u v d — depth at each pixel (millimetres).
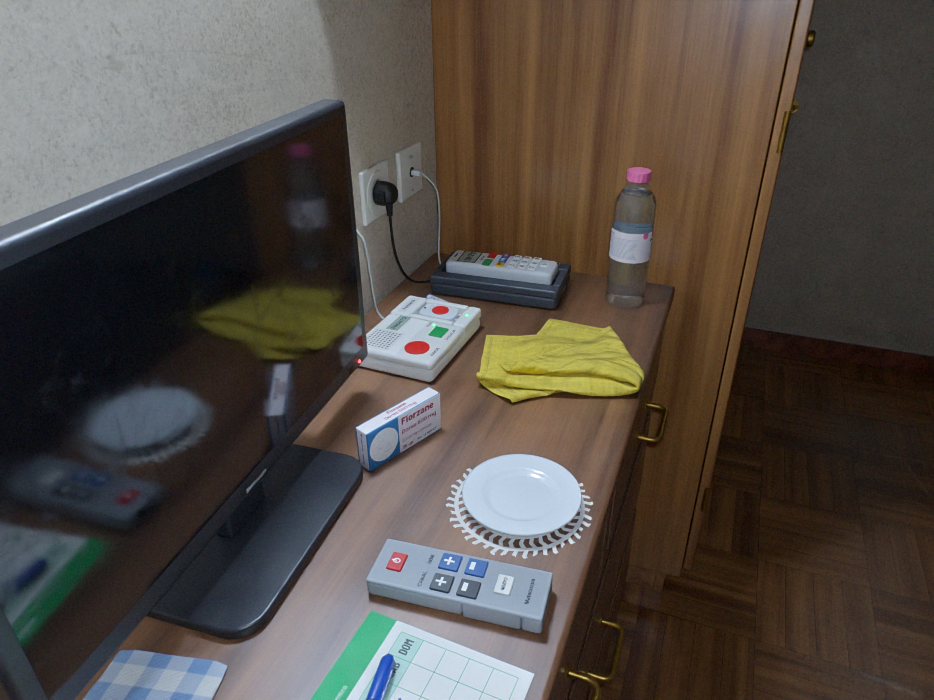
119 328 457
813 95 2102
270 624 587
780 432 2090
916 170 2095
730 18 989
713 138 1072
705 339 1232
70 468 435
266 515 683
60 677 451
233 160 548
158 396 503
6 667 411
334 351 766
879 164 2123
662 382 1304
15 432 393
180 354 519
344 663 553
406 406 776
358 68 964
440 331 956
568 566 638
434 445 795
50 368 410
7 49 511
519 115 1166
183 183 497
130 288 462
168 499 530
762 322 2489
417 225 1238
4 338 378
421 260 1281
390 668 537
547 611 595
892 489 1867
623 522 1050
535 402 868
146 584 520
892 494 1850
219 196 537
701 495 1392
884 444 2034
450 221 1308
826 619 1511
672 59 1041
